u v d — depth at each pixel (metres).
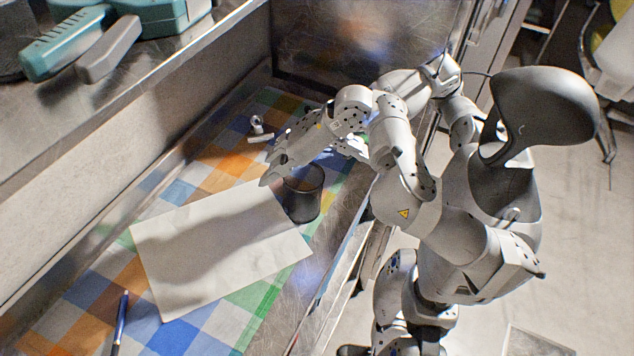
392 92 0.690
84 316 0.667
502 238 0.535
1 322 0.604
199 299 0.700
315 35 1.033
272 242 0.786
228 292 0.712
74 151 0.645
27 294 0.632
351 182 0.906
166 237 0.778
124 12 0.462
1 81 0.410
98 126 0.400
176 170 0.890
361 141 0.664
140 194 0.805
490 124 0.613
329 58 1.059
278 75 1.171
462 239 0.505
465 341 1.618
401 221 0.499
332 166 0.932
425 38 0.914
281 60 1.131
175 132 0.873
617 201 2.179
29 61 0.384
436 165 2.271
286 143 0.700
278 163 0.660
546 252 1.928
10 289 0.625
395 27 0.928
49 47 0.398
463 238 0.505
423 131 1.081
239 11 0.552
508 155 0.542
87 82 0.396
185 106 0.872
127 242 0.765
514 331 1.654
